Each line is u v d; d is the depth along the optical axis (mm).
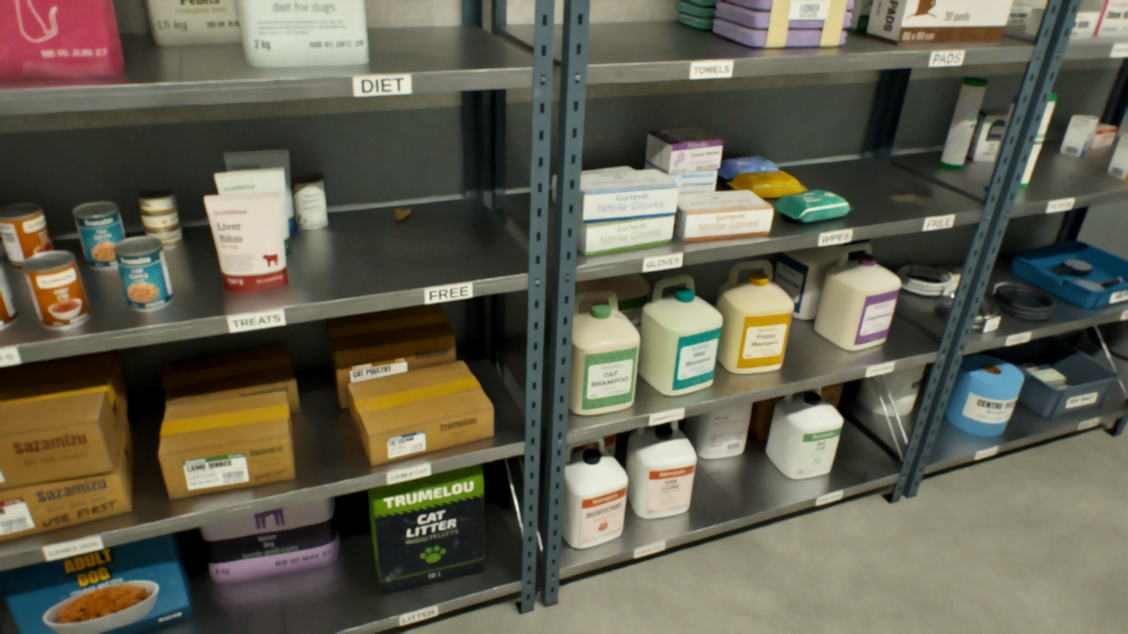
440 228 1764
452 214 1839
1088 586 2222
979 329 2319
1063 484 2606
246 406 1662
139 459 1678
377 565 1902
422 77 1323
